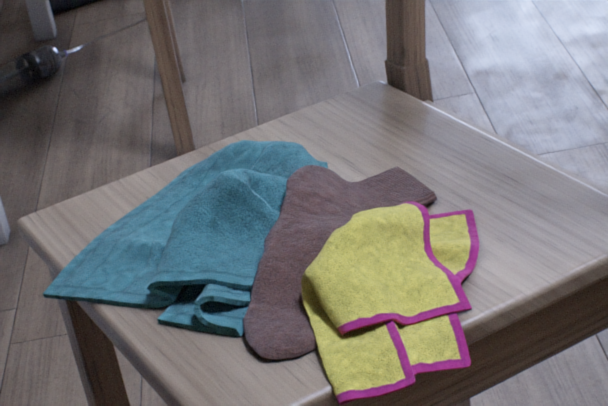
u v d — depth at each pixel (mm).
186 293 997
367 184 1093
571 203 1030
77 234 1116
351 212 1027
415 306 925
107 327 993
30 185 2304
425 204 1057
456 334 905
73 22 3016
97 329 1196
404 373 870
